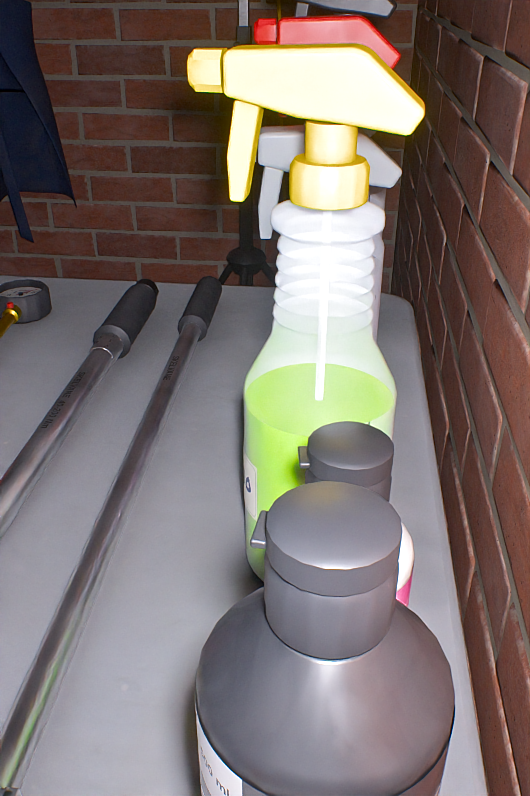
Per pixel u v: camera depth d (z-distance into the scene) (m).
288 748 0.168
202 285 0.747
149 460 0.507
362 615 0.164
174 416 0.582
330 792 0.165
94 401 0.602
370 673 0.172
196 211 1.885
